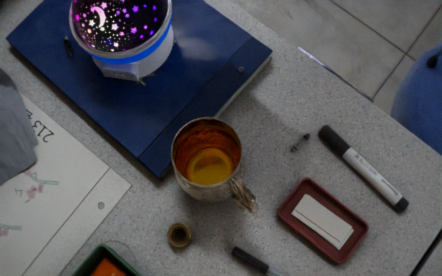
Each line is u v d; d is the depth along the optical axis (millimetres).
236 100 704
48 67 706
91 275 627
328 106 697
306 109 697
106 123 677
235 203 642
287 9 1771
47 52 714
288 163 675
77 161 683
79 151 687
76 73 702
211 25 716
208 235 650
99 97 689
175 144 593
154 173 654
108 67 675
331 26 1747
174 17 722
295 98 702
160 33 628
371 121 689
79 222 658
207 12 723
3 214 664
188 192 615
